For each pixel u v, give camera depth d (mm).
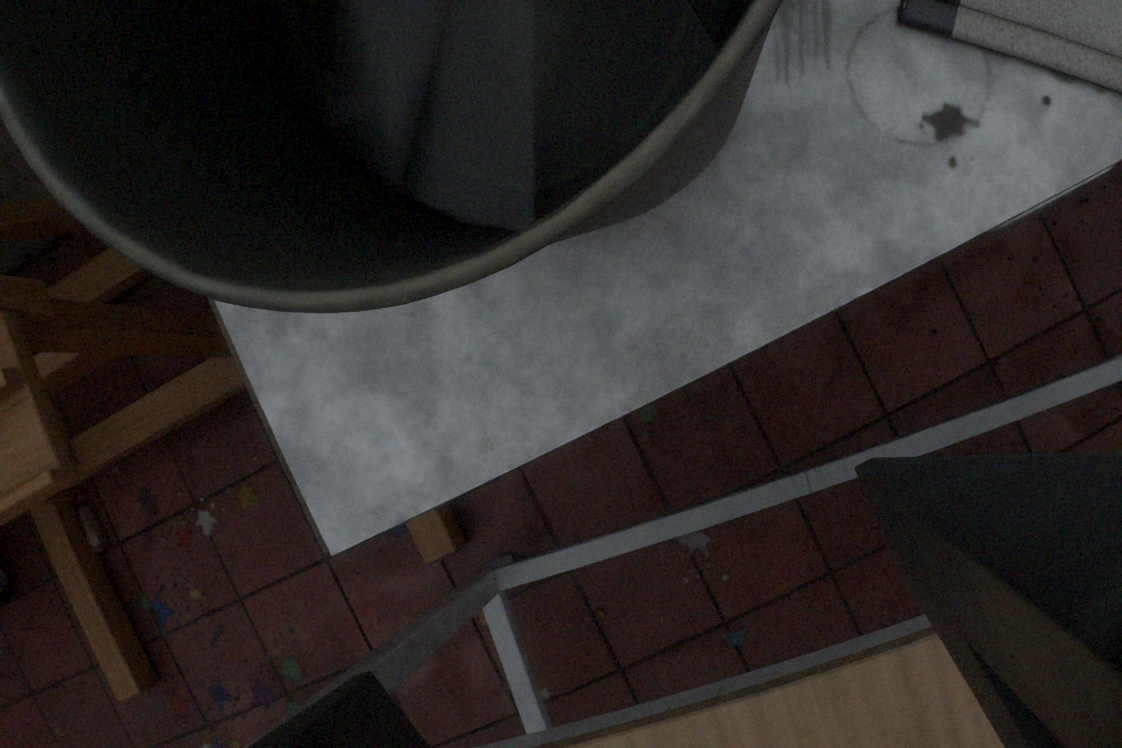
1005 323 1299
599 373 476
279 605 1448
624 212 311
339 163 362
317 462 496
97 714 1499
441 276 180
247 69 330
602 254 476
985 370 1302
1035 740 51
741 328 466
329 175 340
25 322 690
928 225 453
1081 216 1282
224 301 187
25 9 215
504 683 1397
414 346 489
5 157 1191
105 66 241
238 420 1459
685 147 243
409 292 181
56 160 195
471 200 394
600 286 476
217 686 1465
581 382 477
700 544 1358
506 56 393
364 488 492
